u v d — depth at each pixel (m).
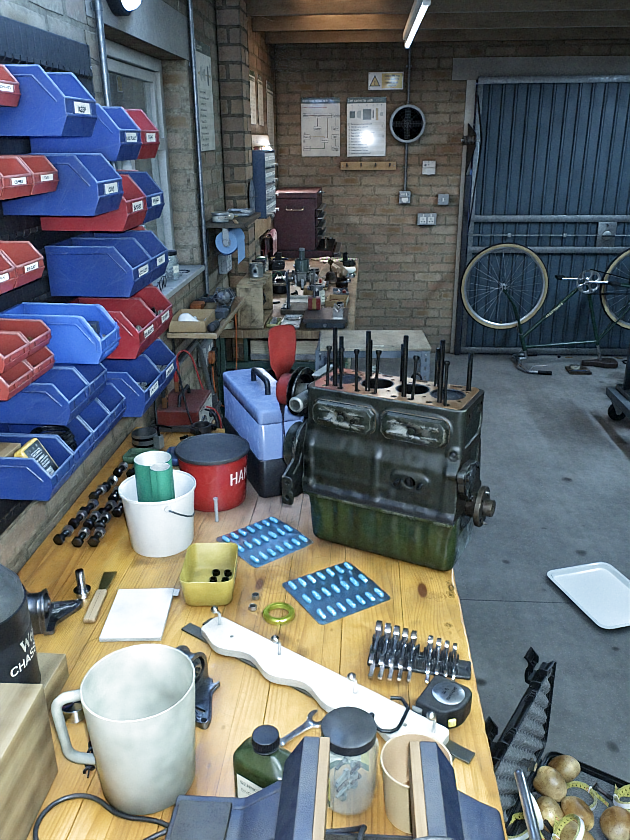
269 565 1.480
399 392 1.408
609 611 2.767
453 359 5.956
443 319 6.045
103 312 1.428
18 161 1.208
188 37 2.800
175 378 2.461
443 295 5.974
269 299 3.558
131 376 1.775
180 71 2.792
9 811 0.854
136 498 1.577
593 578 2.975
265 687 1.150
